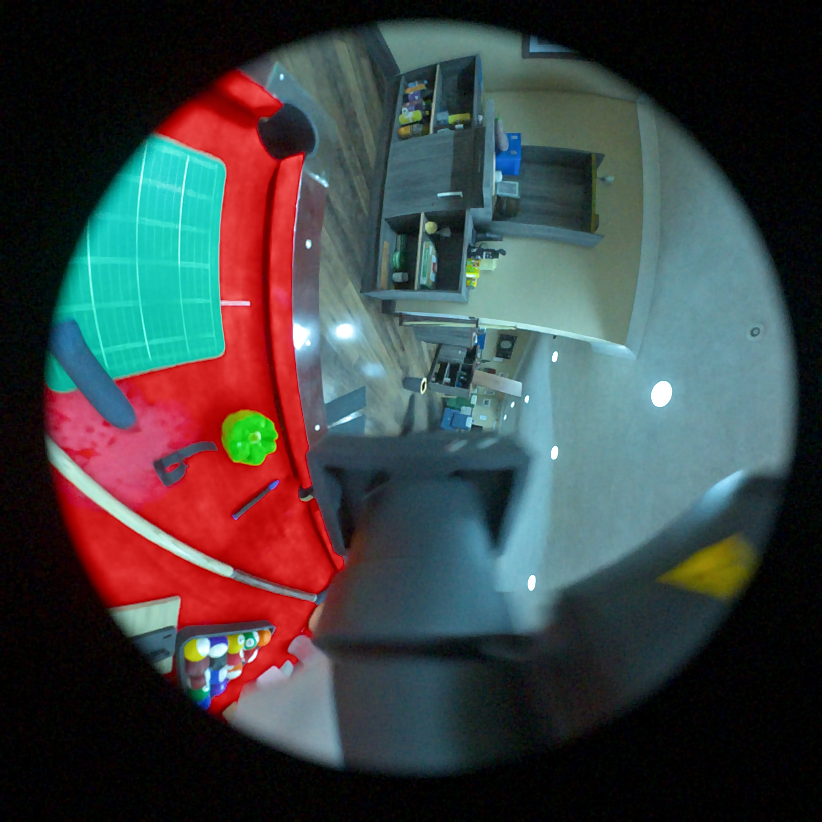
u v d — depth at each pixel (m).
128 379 0.107
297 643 0.367
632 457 1.034
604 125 0.570
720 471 0.383
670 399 0.773
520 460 0.072
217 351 0.211
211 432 0.220
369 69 0.519
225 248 0.177
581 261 1.147
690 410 0.617
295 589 0.389
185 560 0.160
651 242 0.821
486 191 0.815
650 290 0.935
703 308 0.519
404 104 0.814
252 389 0.282
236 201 0.159
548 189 1.008
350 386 1.692
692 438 0.578
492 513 0.095
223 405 0.236
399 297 1.668
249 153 0.134
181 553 0.149
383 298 1.777
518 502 0.078
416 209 1.130
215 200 0.133
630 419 1.140
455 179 0.964
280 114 0.127
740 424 0.325
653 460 0.831
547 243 1.200
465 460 0.072
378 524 0.055
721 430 0.416
